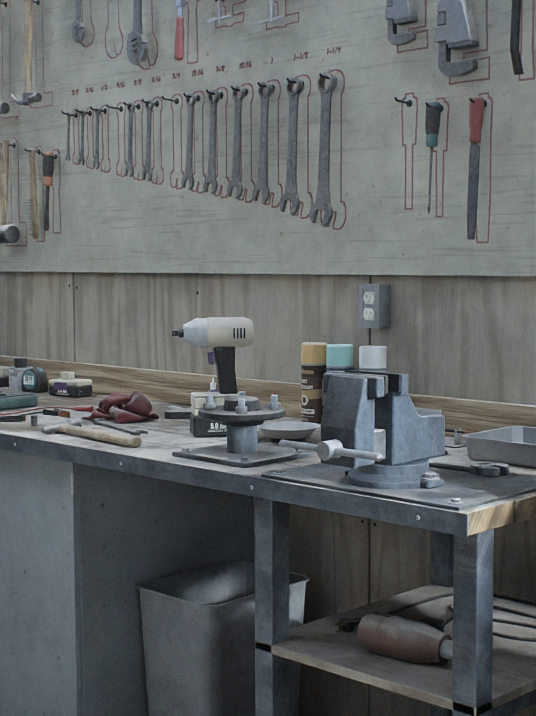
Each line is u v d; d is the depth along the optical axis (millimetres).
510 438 2647
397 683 2181
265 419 2491
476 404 2791
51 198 3894
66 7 3777
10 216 4060
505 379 2765
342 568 3148
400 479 2178
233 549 3277
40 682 3031
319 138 3084
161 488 3081
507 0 2676
